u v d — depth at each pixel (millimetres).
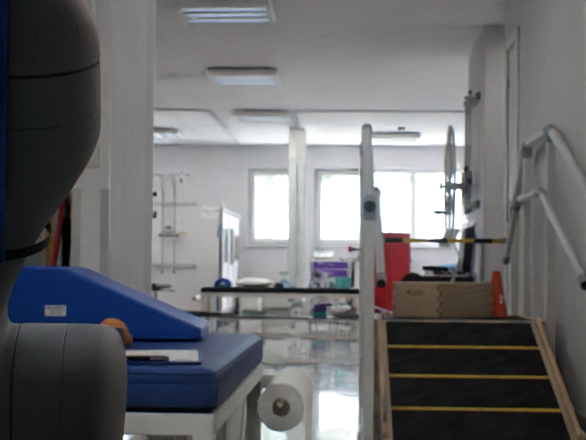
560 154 5268
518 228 7095
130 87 5473
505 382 5035
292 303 17758
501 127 8972
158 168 17911
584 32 5121
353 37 9538
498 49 8993
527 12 6802
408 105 13435
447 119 14645
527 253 6390
